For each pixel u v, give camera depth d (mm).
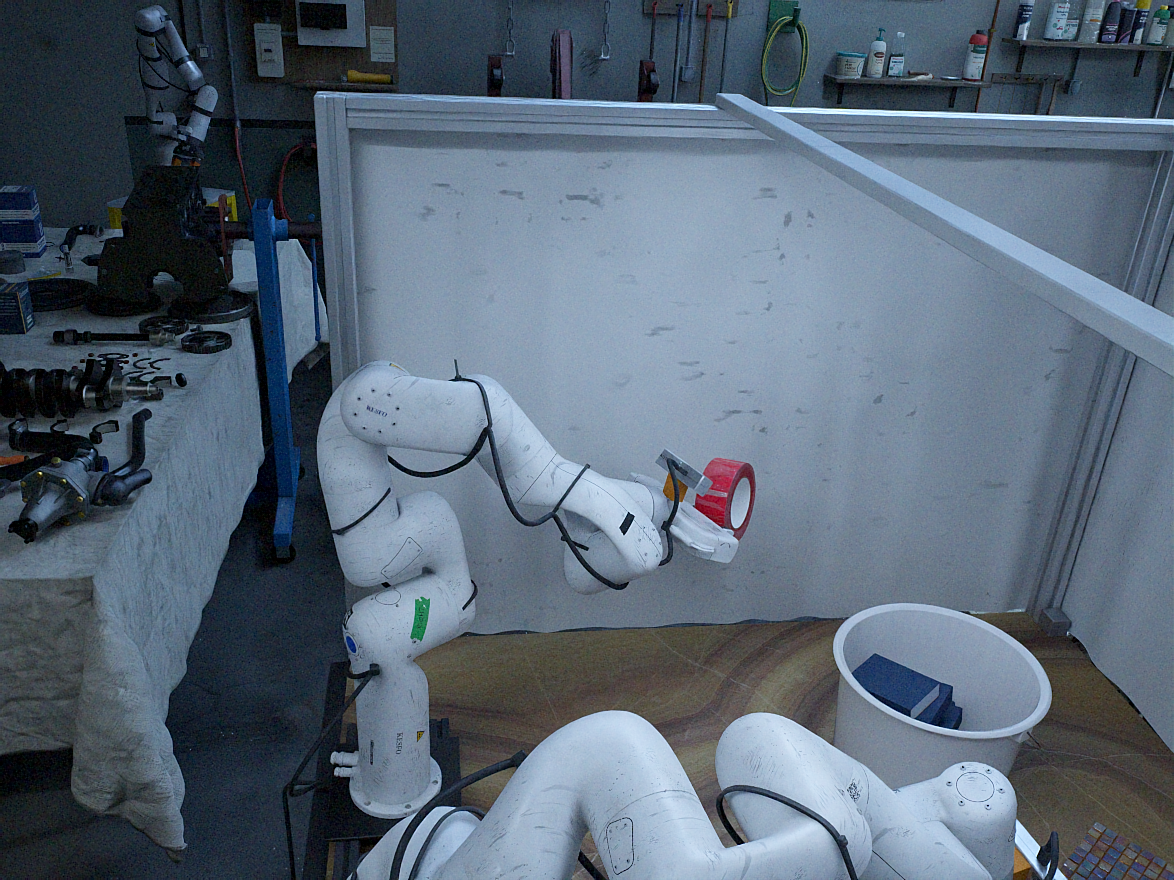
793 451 1728
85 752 1896
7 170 4636
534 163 1461
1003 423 1771
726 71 4943
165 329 2878
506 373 1601
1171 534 1626
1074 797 1521
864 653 1487
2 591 1819
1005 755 1298
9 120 4547
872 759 1341
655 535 1287
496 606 1785
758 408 1682
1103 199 1607
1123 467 1740
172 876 2199
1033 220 1610
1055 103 5274
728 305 1596
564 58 4519
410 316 1534
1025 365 1726
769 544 1813
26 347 2777
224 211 3082
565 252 1526
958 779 991
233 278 3397
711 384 1654
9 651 1870
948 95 5167
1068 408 1775
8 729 1944
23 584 1817
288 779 2465
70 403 2382
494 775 1502
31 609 1836
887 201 907
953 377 1708
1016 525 1861
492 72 4204
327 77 4657
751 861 706
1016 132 1499
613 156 1470
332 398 1273
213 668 2817
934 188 1565
